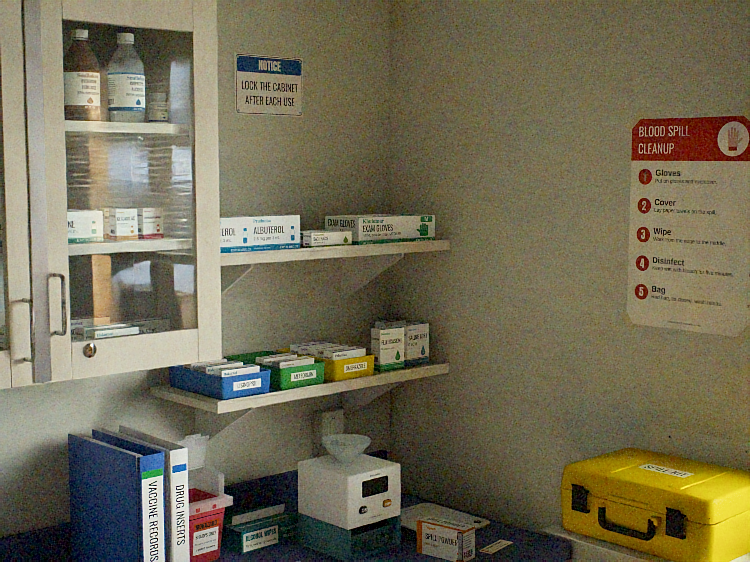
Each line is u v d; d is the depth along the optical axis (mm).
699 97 2236
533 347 2592
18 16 1874
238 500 2619
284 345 2710
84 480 2260
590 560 2512
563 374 2533
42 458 2299
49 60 1917
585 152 2448
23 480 2274
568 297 2509
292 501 2731
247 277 2621
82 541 2284
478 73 2661
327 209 2773
